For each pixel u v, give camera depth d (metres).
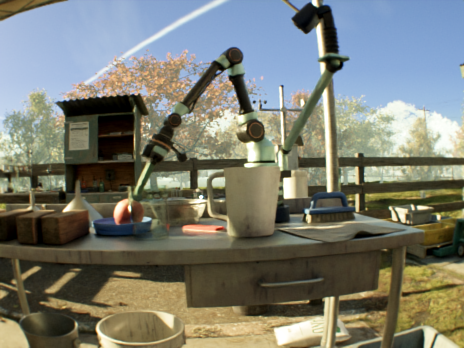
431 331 1.370
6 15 1.595
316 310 2.538
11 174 4.511
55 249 0.767
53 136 9.371
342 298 2.740
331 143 1.760
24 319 1.062
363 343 1.435
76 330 1.064
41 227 0.847
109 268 3.878
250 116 1.192
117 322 1.166
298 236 0.911
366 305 2.511
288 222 1.173
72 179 4.245
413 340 1.438
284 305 2.701
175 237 0.949
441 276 2.835
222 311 2.628
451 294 2.288
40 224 0.842
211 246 0.822
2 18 1.601
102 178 4.446
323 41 1.752
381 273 3.284
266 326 2.299
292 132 1.042
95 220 1.055
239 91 1.196
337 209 1.145
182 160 1.124
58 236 0.804
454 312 1.904
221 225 1.156
